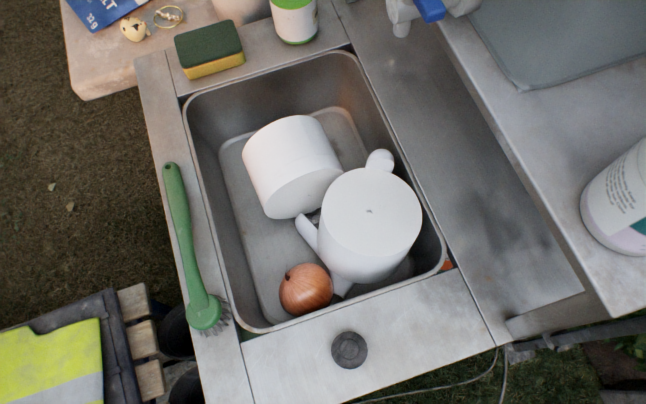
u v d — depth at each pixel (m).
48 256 1.412
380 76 0.617
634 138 0.335
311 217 0.674
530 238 0.515
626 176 0.260
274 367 0.480
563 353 1.205
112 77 0.731
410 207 0.543
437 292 0.499
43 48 1.748
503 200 0.535
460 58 0.375
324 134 0.612
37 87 1.685
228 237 0.597
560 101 0.352
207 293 0.516
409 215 0.537
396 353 0.477
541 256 0.506
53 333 0.800
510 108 0.352
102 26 0.747
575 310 0.337
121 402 0.759
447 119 0.584
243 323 0.501
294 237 0.664
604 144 0.335
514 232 0.519
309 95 0.705
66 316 0.825
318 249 0.622
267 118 0.721
